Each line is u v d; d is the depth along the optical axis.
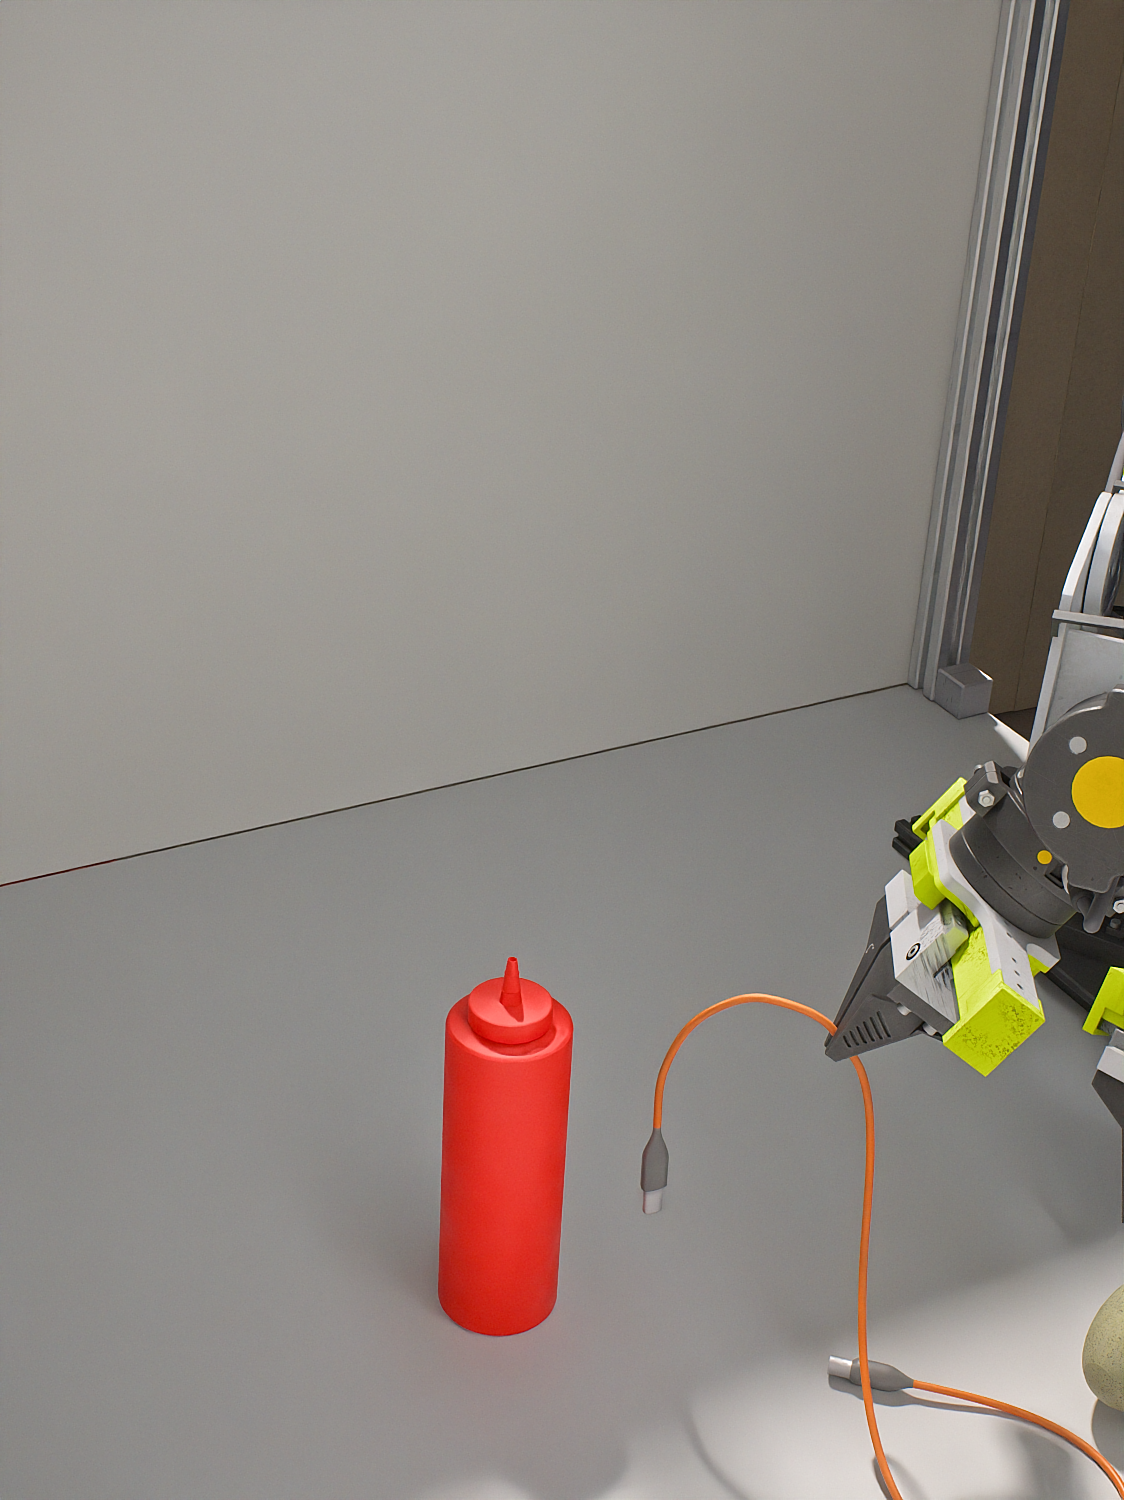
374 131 1.221
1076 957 1.268
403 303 1.277
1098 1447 0.985
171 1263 1.058
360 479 1.317
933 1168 1.143
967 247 1.450
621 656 1.471
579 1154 1.140
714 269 1.366
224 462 1.270
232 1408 0.982
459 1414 0.985
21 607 1.252
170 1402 0.983
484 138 1.254
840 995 1.271
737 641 1.513
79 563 1.257
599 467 1.393
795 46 1.321
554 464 1.377
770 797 1.458
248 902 1.325
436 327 1.294
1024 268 1.441
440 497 1.349
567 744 1.484
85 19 1.121
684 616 1.481
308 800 1.406
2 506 1.219
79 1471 0.947
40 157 1.142
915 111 1.382
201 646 1.318
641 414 1.390
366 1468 0.956
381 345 1.283
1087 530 0.852
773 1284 1.064
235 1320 1.028
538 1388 1.000
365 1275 1.057
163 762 1.343
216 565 1.298
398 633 1.380
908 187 1.406
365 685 1.386
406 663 1.393
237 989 1.250
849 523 1.511
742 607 1.501
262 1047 1.205
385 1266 1.063
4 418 1.197
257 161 1.197
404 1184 1.114
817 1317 1.047
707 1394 1.001
